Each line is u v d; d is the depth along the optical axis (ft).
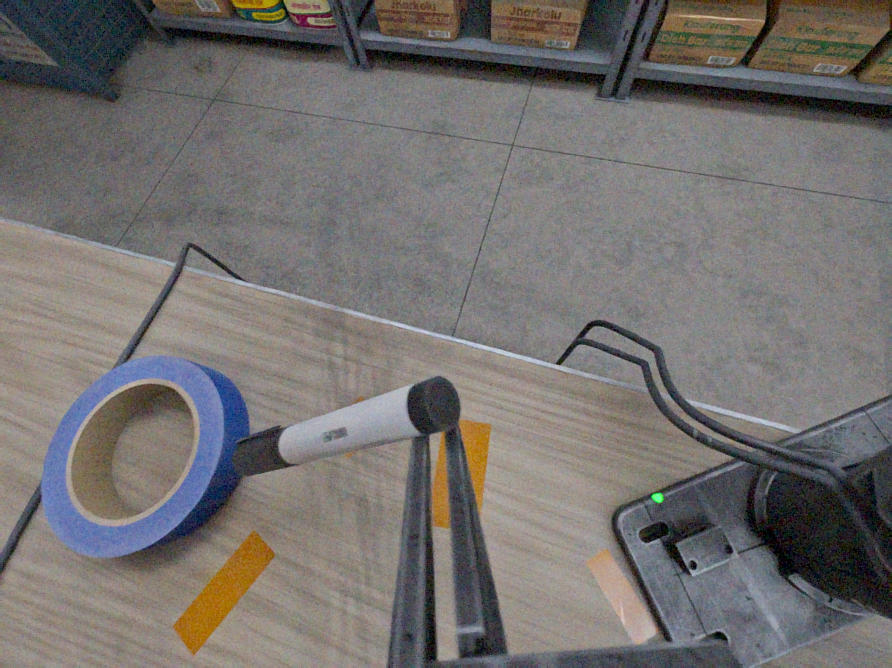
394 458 0.724
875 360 3.096
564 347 3.411
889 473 0.400
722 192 3.794
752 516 0.591
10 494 0.781
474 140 4.381
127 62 5.637
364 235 4.077
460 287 3.735
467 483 0.356
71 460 0.707
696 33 3.634
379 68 4.992
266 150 4.684
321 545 0.685
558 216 3.901
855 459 0.454
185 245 0.968
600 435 0.699
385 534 0.680
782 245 3.530
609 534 0.643
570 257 3.721
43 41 4.591
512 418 0.727
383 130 4.591
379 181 4.318
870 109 3.952
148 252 4.315
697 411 0.558
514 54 4.252
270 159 4.623
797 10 3.410
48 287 0.962
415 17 4.299
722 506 0.610
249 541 0.699
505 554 0.649
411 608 0.211
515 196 4.045
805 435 0.634
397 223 4.086
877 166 3.712
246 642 0.644
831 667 0.555
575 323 3.479
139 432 0.798
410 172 4.316
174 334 0.873
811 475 0.463
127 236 4.433
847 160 3.770
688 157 3.984
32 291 0.963
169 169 4.749
